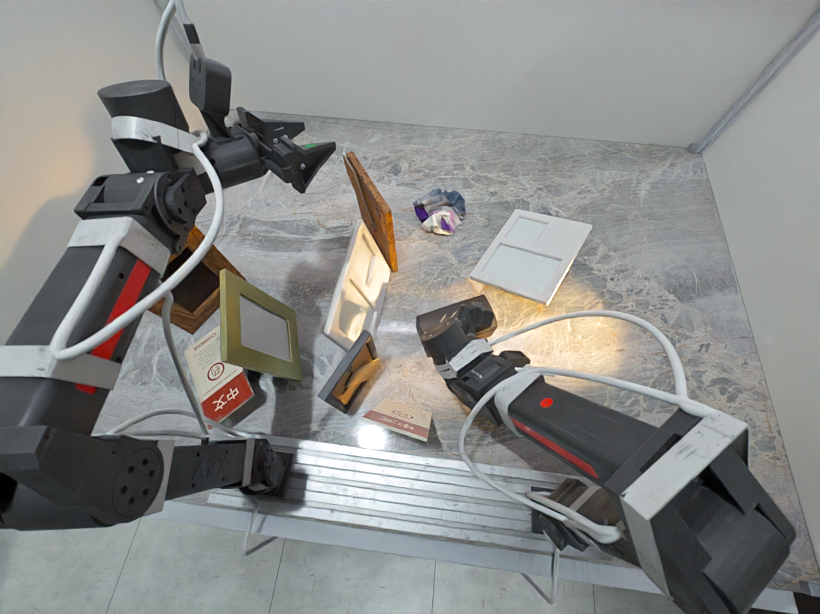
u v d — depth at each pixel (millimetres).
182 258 640
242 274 808
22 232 581
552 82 848
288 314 735
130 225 282
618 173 928
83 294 238
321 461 612
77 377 233
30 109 573
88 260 272
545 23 739
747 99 810
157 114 328
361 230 645
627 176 924
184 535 1361
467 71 849
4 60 533
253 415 682
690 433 229
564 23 735
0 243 553
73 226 661
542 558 591
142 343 742
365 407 688
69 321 228
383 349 735
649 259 822
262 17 795
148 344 741
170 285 258
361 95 940
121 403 692
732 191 840
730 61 761
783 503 620
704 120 888
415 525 573
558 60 802
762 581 218
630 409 685
